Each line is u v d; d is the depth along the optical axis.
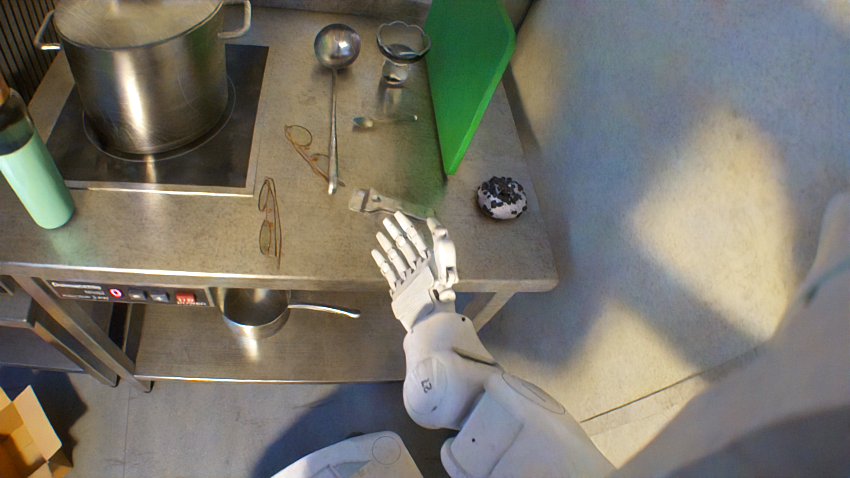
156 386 1.244
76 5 0.490
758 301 0.467
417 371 0.440
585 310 0.805
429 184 0.760
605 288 0.754
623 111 0.721
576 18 0.852
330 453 1.006
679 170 0.601
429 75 0.889
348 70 0.861
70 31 0.470
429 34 0.905
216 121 0.701
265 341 1.229
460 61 0.714
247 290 1.288
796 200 0.424
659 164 0.640
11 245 0.508
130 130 0.592
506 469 0.343
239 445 1.230
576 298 0.835
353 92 0.831
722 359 0.509
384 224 0.626
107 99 0.540
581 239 0.830
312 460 0.989
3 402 0.927
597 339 0.765
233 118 0.722
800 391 0.066
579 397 0.800
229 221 0.628
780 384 0.074
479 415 0.384
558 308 0.892
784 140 0.439
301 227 0.655
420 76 0.905
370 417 1.384
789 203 0.433
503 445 0.361
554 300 0.908
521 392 0.375
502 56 0.562
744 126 0.493
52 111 0.636
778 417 0.066
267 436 1.268
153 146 0.631
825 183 0.390
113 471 1.073
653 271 0.645
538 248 0.749
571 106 0.873
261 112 0.746
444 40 0.803
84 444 1.082
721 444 0.079
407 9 0.968
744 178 0.494
